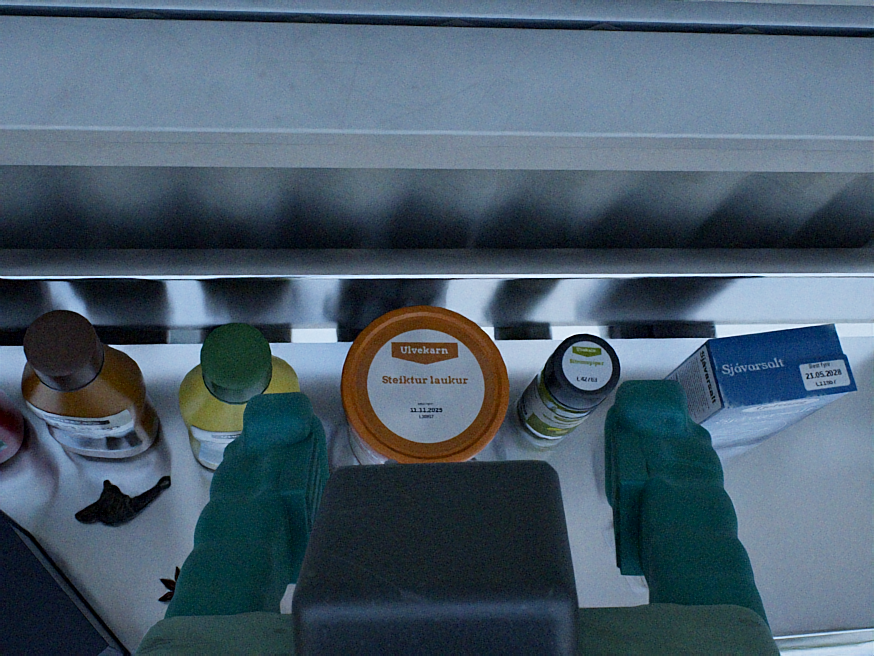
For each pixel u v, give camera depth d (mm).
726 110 553
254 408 248
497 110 537
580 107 543
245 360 575
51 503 715
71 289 677
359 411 653
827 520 773
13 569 594
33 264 663
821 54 571
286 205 738
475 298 728
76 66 518
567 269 704
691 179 710
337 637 121
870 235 799
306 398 255
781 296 755
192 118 516
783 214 761
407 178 711
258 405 249
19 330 740
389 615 120
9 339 744
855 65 571
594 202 720
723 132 548
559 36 556
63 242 773
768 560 758
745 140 552
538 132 536
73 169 662
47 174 684
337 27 542
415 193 735
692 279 716
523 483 143
